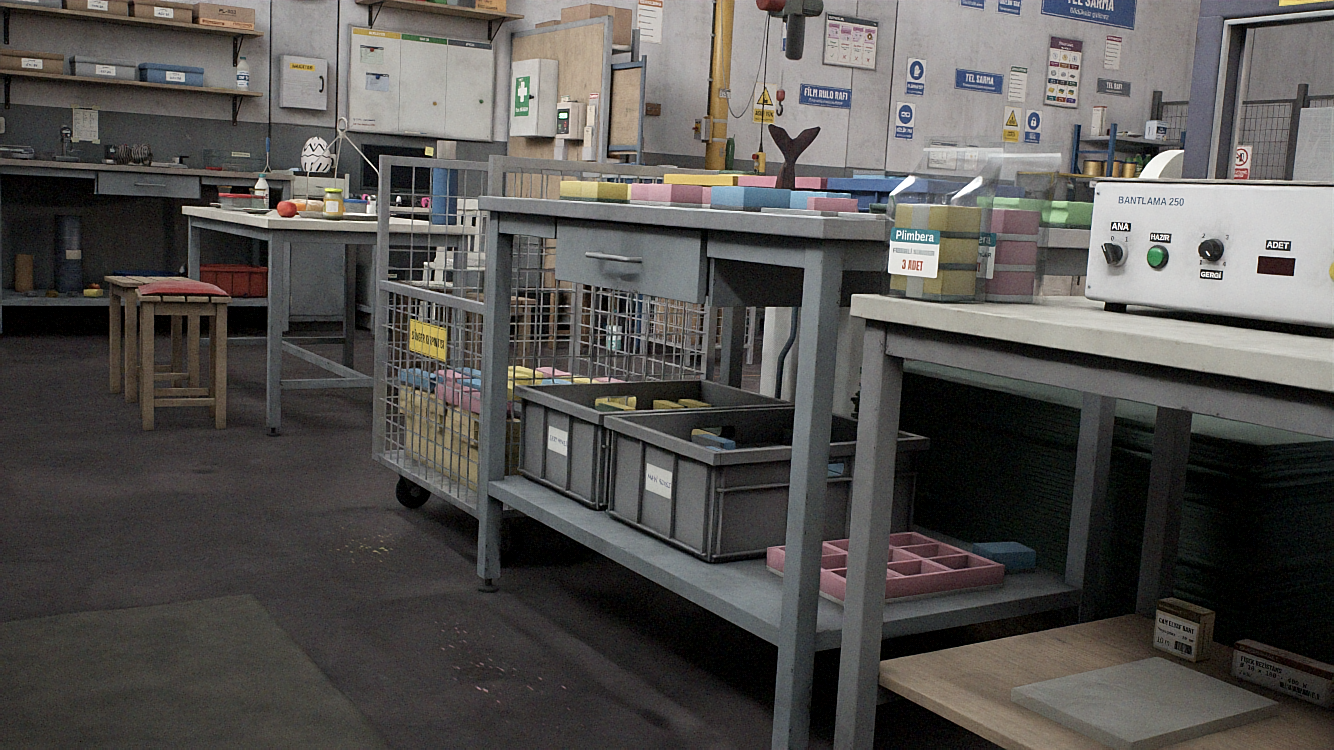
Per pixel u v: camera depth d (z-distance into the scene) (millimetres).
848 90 9983
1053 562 2475
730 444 2541
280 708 2151
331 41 7856
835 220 1798
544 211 2497
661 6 9016
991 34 10689
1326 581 2255
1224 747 1599
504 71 8473
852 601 1776
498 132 8512
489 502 2810
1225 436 2160
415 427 3444
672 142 9223
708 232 2067
